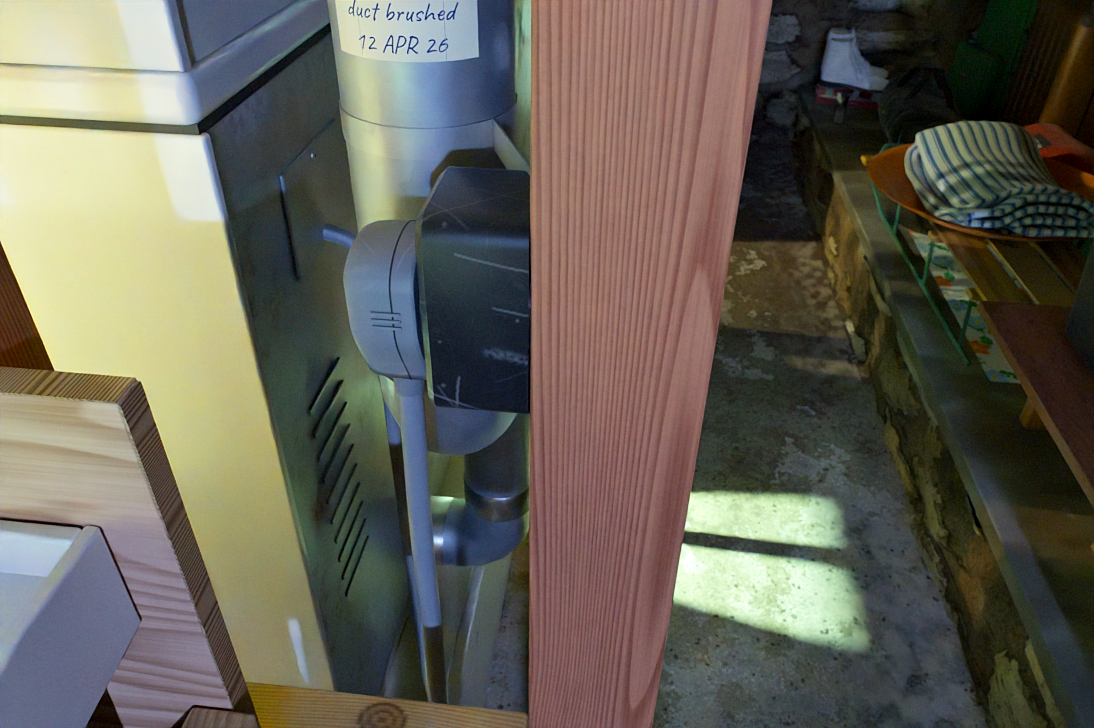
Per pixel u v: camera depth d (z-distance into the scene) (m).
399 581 1.196
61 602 0.350
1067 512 1.563
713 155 0.333
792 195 3.417
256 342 0.648
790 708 1.541
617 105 0.326
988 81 3.203
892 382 2.159
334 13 0.434
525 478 1.160
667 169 0.339
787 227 3.175
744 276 2.861
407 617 1.280
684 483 0.440
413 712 0.524
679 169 0.338
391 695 1.172
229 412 0.687
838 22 3.548
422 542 0.538
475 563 1.252
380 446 1.040
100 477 0.356
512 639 1.654
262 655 0.895
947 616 1.716
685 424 0.417
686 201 0.346
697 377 0.399
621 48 0.313
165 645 0.427
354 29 0.426
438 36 0.421
